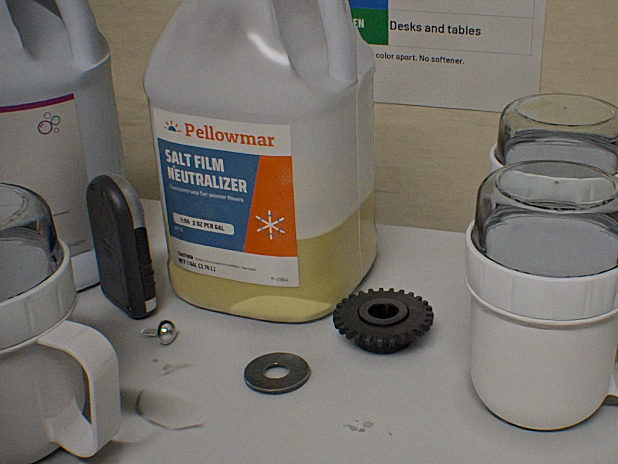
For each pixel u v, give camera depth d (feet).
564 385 1.772
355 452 1.807
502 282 1.686
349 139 2.130
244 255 2.134
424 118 3.029
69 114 2.150
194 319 2.240
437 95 2.979
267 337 2.172
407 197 3.175
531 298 1.669
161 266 2.479
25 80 2.050
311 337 2.174
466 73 2.924
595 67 2.831
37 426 1.698
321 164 2.046
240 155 2.014
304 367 2.040
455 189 3.122
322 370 2.054
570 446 1.830
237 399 1.956
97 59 2.210
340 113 2.058
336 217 2.146
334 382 2.014
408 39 2.915
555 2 2.768
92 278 2.339
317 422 1.890
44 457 1.785
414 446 1.825
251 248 2.119
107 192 2.091
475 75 2.921
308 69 2.077
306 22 2.165
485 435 1.858
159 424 1.876
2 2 2.036
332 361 2.086
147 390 1.981
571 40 2.809
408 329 2.072
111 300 2.276
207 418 1.898
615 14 2.746
